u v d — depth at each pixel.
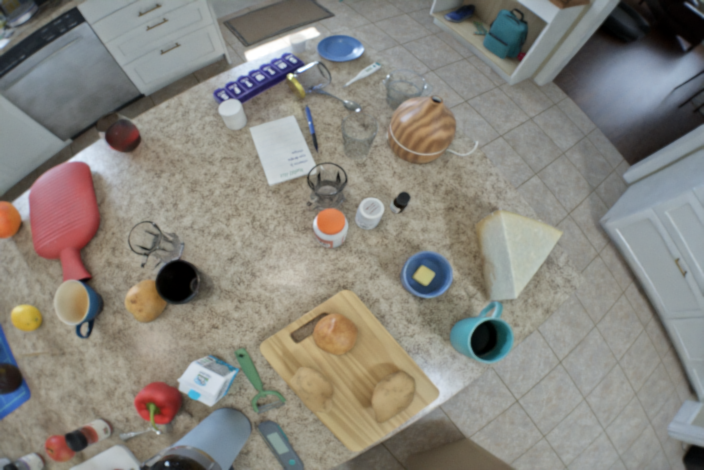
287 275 0.571
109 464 0.411
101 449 0.430
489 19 1.904
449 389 0.514
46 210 0.538
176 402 0.441
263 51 1.915
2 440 0.389
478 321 0.466
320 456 0.466
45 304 0.518
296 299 0.558
